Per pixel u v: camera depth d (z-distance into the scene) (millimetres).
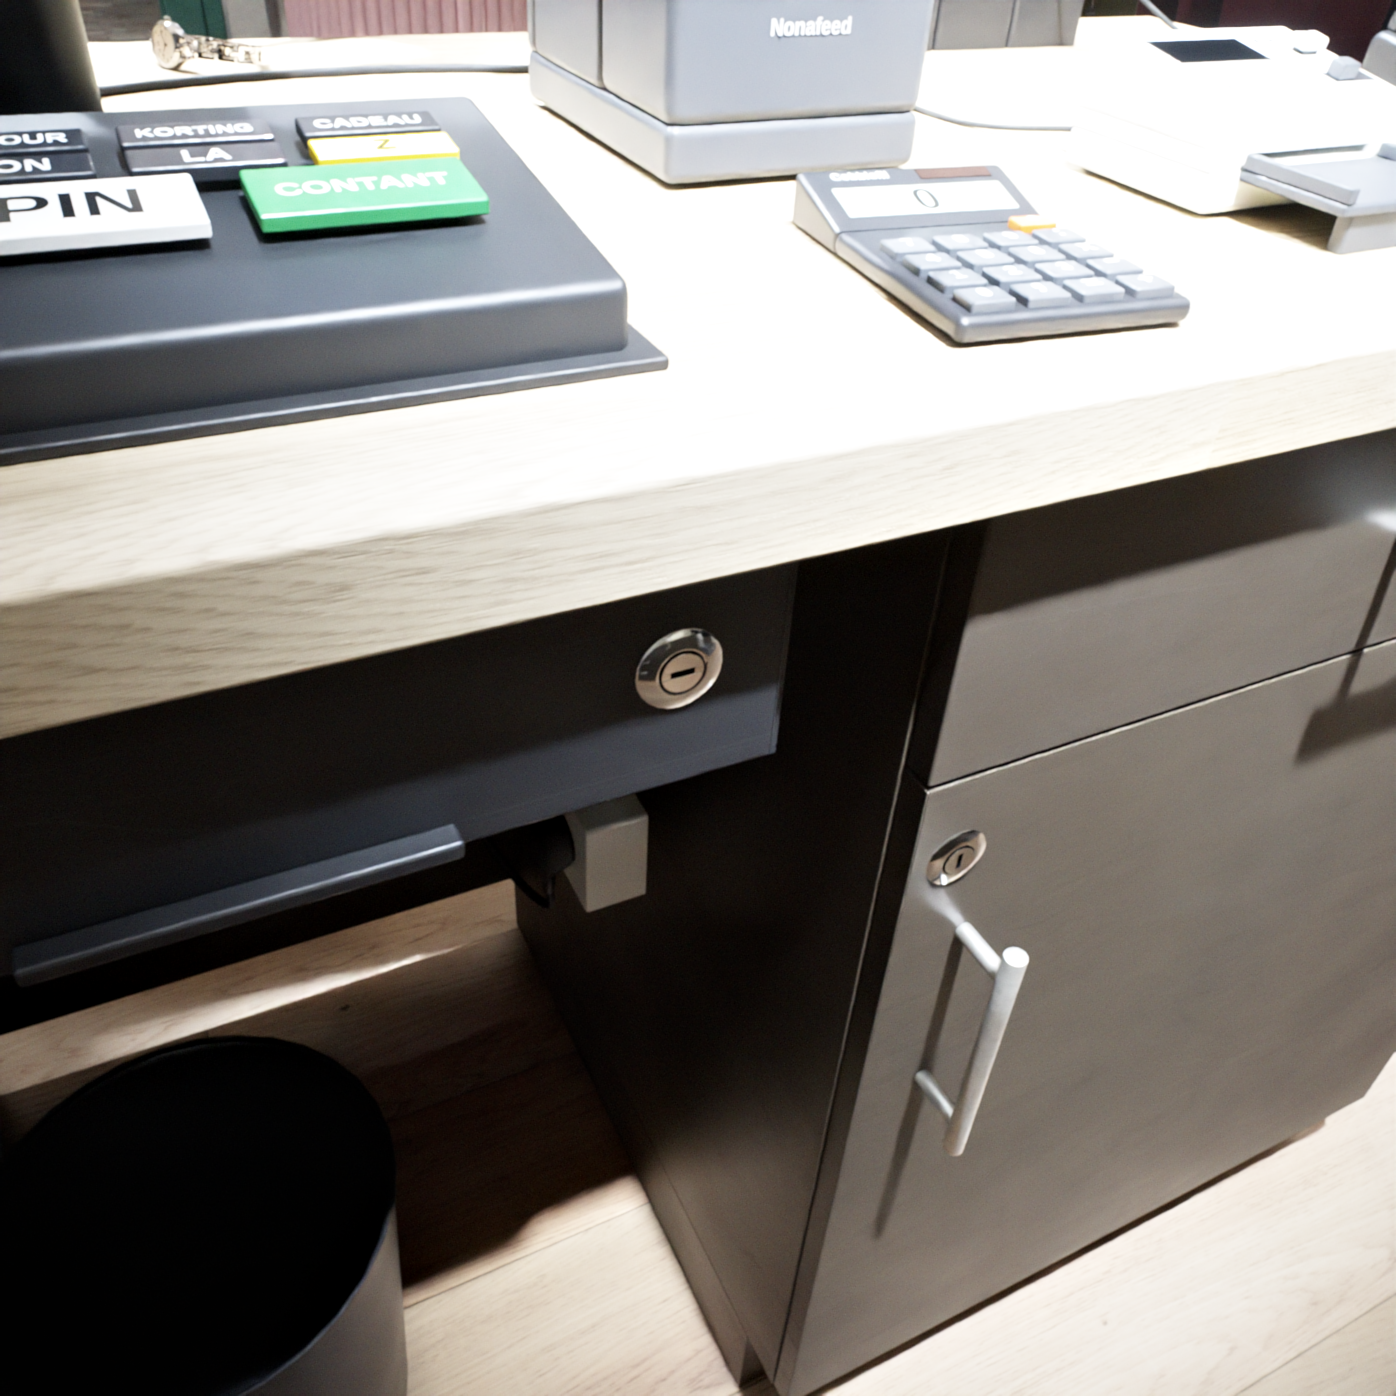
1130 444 425
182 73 720
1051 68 884
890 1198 784
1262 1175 1225
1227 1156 1087
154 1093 920
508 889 1480
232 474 331
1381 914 894
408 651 365
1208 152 566
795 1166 784
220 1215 1028
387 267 378
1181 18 2034
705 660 421
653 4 537
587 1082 1269
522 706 399
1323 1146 1255
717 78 549
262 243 379
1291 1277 1141
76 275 352
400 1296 930
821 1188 756
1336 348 454
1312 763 690
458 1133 1214
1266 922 800
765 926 733
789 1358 895
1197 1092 942
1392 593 615
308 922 1245
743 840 732
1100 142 622
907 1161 761
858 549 531
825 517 379
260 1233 1059
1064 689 532
